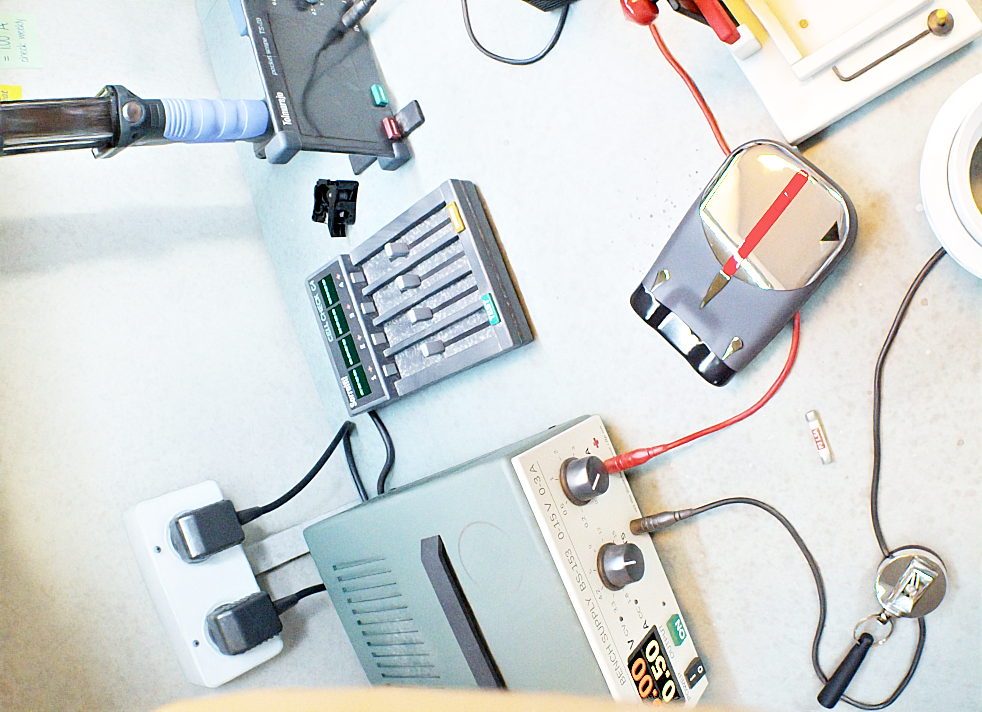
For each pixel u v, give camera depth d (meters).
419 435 0.483
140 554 0.394
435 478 0.375
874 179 0.257
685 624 0.364
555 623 0.299
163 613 0.390
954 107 0.194
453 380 0.450
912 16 0.216
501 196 0.396
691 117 0.309
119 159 0.501
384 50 0.436
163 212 0.521
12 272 0.400
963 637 0.255
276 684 0.446
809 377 0.296
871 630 0.289
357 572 0.399
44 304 0.414
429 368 0.427
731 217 0.273
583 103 0.347
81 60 0.494
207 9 0.587
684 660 0.339
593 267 0.364
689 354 0.309
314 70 0.384
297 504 0.525
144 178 0.515
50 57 0.469
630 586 0.327
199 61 0.606
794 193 0.251
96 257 0.459
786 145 0.256
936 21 0.204
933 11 0.206
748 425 0.321
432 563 0.338
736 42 0.254
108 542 0.395
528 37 0.360
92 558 0.382
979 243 0.199
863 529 0.287
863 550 0.288
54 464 0.384
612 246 0.354
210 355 0.512
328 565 0.420
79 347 0.426
